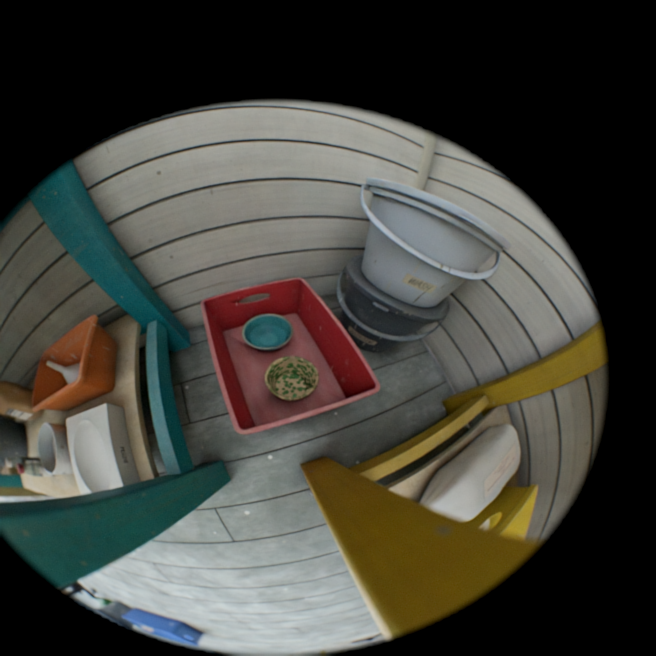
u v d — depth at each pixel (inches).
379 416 18.23
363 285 12.50
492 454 5.74
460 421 10.64
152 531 4.31
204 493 10.41
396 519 3.13
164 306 16.58
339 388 19.46
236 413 13.02
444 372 21.32
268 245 14.21
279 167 5.39
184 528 13.75
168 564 10.59
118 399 11.92
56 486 8.03
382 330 15.73
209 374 21.02
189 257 12.92
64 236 3.19
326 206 10.12
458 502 5.20
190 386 20.45
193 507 8.23
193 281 15.99
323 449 17.31
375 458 11.89
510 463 4.85
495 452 5.71
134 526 3.74
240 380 20.27
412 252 6.91
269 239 13.48
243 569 11.20
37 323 8.83
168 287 15.43
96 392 10.93
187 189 5.92
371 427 17.84
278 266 17.41
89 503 2.78
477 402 11.04
